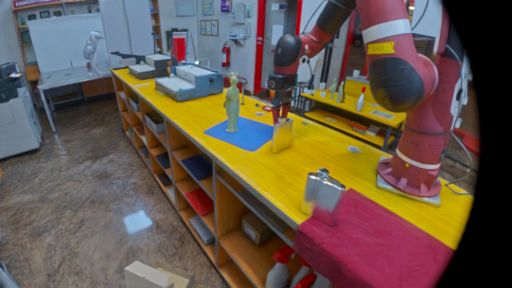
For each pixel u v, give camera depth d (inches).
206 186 44.51
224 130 41.20
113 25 100.26
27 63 150.22
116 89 104.29
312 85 126.38
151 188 81.09
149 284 40.18
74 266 53.65
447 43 18.64
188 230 64.67
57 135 120.36
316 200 22.05
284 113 35.10
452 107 20.42
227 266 51.07
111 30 100.63
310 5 114.30
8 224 64.13
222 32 184.54
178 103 55.02
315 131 40.42
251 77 170.41
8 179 84.97
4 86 85.44
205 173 47.34
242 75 178.60
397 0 16.58
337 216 22.96
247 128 41.76
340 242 20.10
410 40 17.21
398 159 25.89
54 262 54.15
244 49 168.20
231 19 170.59
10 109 90.02
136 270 41.75
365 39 19.49
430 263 16.88
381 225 21.44
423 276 15.95
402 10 16.74
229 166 31.41
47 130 126.54
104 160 97.67
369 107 99.20
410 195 24.40
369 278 16.70
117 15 99.52
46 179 85.58
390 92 18.80
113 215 69.71
